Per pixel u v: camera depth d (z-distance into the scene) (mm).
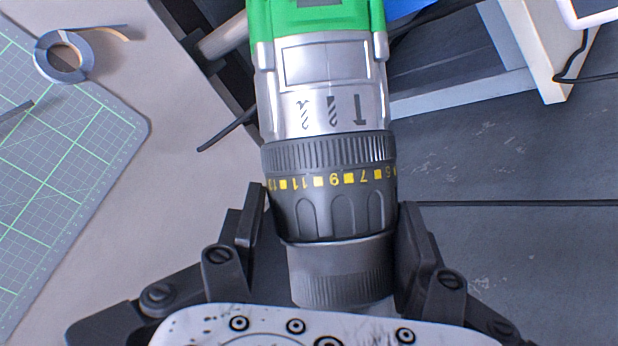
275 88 173
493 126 760
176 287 140
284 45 162
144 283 494
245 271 152
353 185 165
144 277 494
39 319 429
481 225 585
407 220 178
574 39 697
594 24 269
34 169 435
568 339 401
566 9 271
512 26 629
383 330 120
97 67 482
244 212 165
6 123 424
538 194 569
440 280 154
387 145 176
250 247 155
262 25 166
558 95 659
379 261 176
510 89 722
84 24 477
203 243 541
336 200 166
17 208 424
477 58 1033
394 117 919
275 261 826
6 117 412
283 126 169
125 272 482
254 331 113
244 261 154
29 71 439
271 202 181
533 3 617
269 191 181
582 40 716
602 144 573
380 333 119
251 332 113
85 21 478
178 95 536
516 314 452
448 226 622
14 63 432
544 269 475
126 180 491
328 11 163
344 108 165
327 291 172
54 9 460
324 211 165
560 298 437
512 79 707
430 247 163
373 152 169
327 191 164
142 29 516
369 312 176
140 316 131
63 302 443
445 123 870
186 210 531
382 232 176
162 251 509
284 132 169
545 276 467
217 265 143
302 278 177
